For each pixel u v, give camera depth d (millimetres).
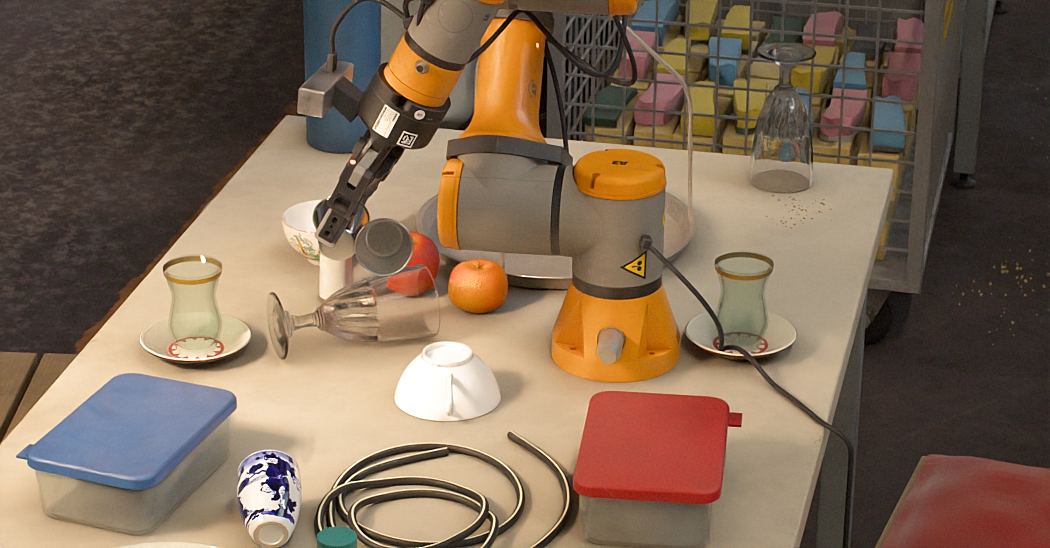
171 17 5966
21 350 4390
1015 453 4078
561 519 2358
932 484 2974
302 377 2631
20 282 4640
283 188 3082
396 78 2410
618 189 2564
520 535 2347
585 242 2593
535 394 2600
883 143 4275
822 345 2705
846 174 3132
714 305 2793
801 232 2972
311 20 3129
